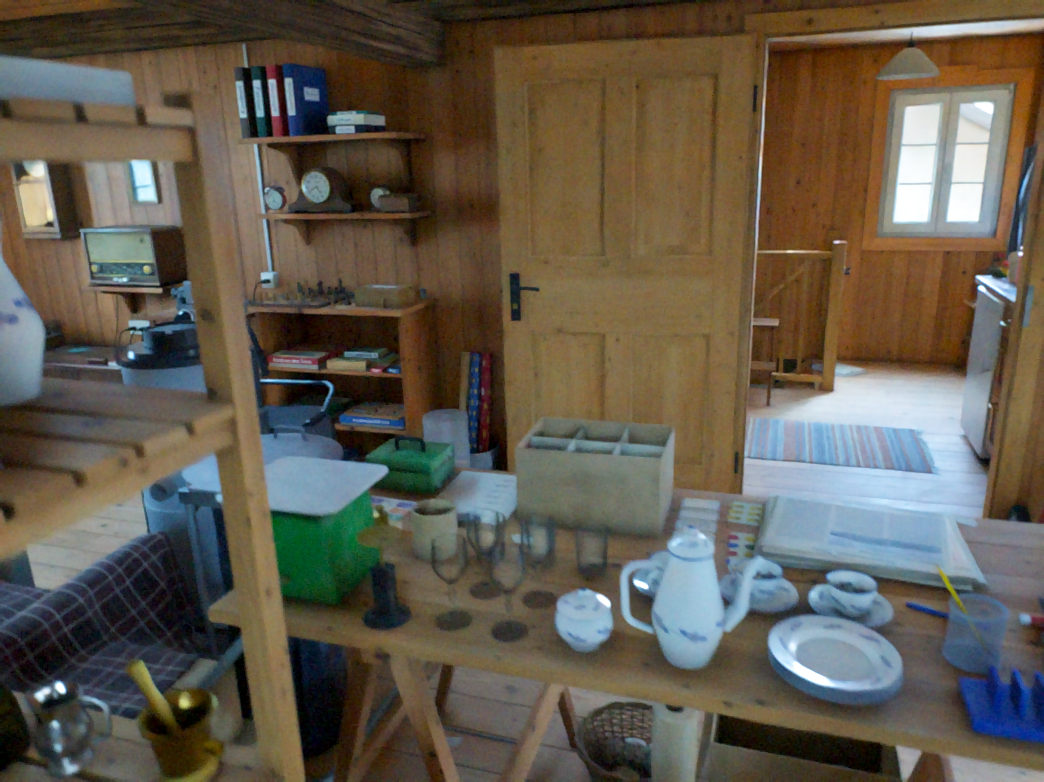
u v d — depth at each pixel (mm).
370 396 4056
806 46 5565
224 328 886
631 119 3171
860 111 5707
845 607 1385
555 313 3451
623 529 1741
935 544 1606
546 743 2198
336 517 1485
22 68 701
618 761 2062
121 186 4189
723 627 1266
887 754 1850
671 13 3134
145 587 2026
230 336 896
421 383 3731
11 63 690
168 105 828
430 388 3831
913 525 1690
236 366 909
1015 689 1137
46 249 4469
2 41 4125
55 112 667
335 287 3837
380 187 3650
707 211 3229
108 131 729
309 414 2988
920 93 5576
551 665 1300
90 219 4313
